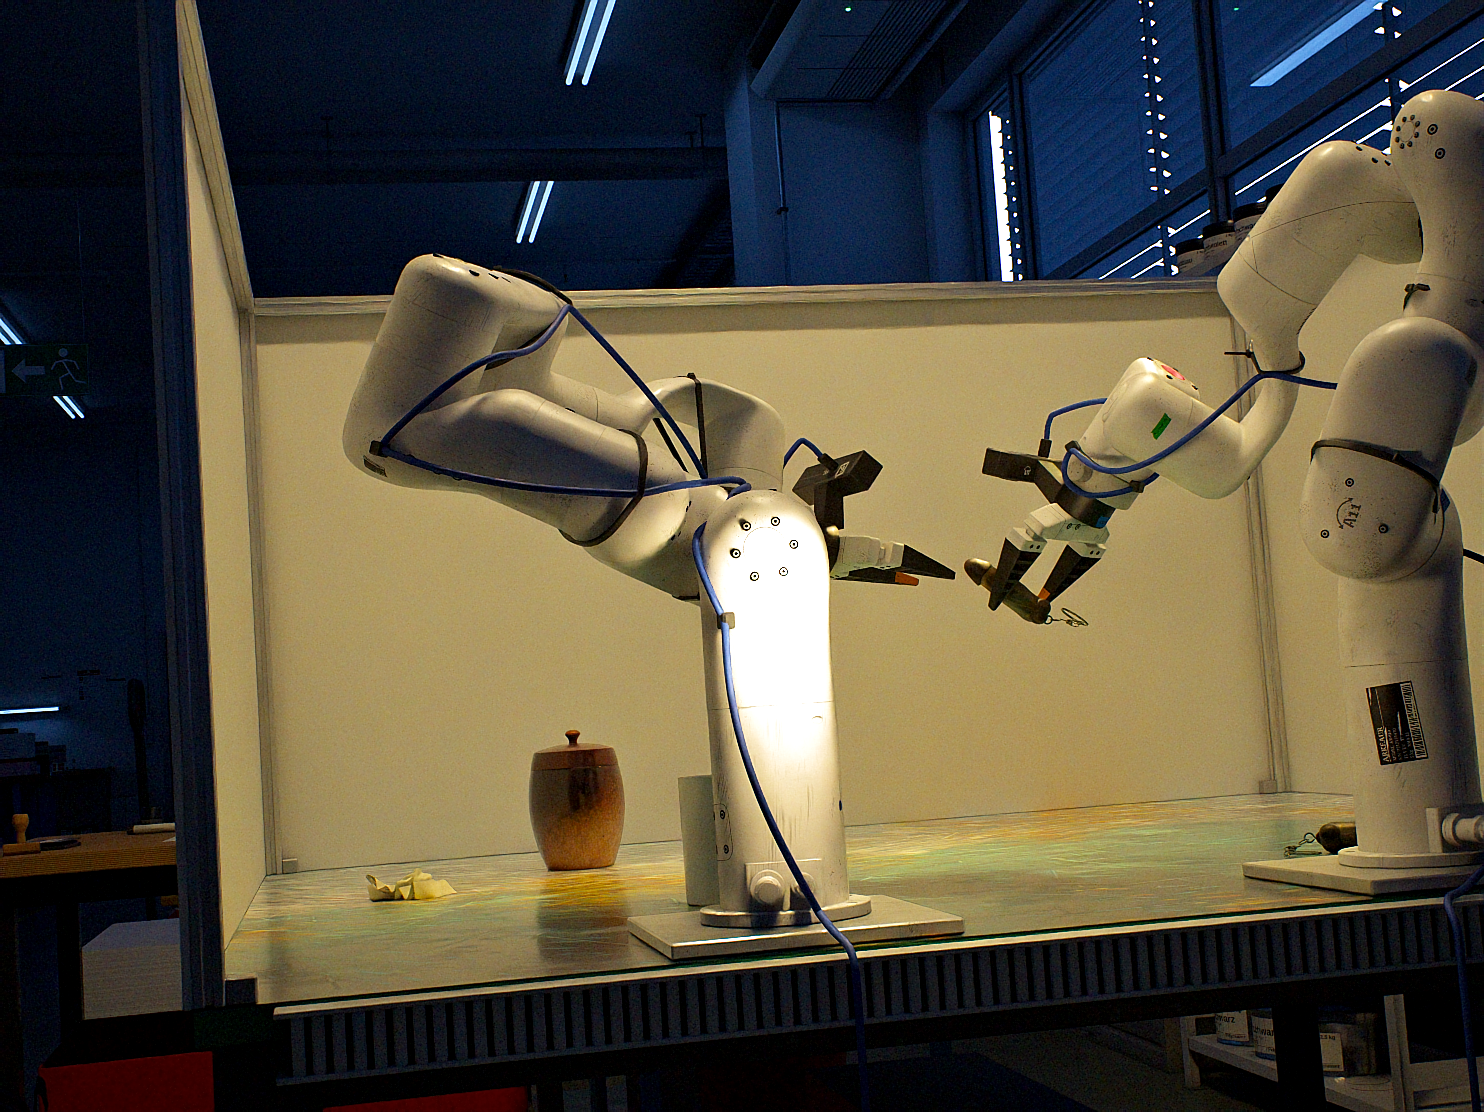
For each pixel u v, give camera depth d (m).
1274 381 1.707
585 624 2.602
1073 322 2.780
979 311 2.753
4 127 9.592
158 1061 3.144
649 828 2.594
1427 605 1.512
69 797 18.979
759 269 8.868
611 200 11.659
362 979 1.330
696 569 1.477
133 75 8.978
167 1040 3.677
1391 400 1.443
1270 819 2.248
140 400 17.187
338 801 2.518
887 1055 5.263
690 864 1.682
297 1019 1.216
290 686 2.519
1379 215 1.625
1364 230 1.630
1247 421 1.766
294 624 2.527
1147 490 2.779
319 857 2.507
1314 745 2.688
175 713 1.247
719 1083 3.186
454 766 2.551
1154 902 1.469
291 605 2.528
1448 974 1.416
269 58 8.871
